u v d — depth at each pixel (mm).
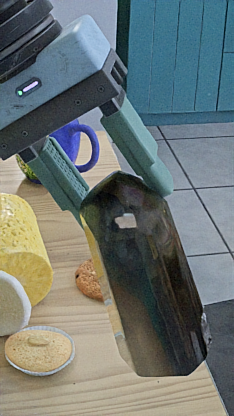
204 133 2953
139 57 2780
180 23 2736
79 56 438
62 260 885
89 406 681
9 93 456
